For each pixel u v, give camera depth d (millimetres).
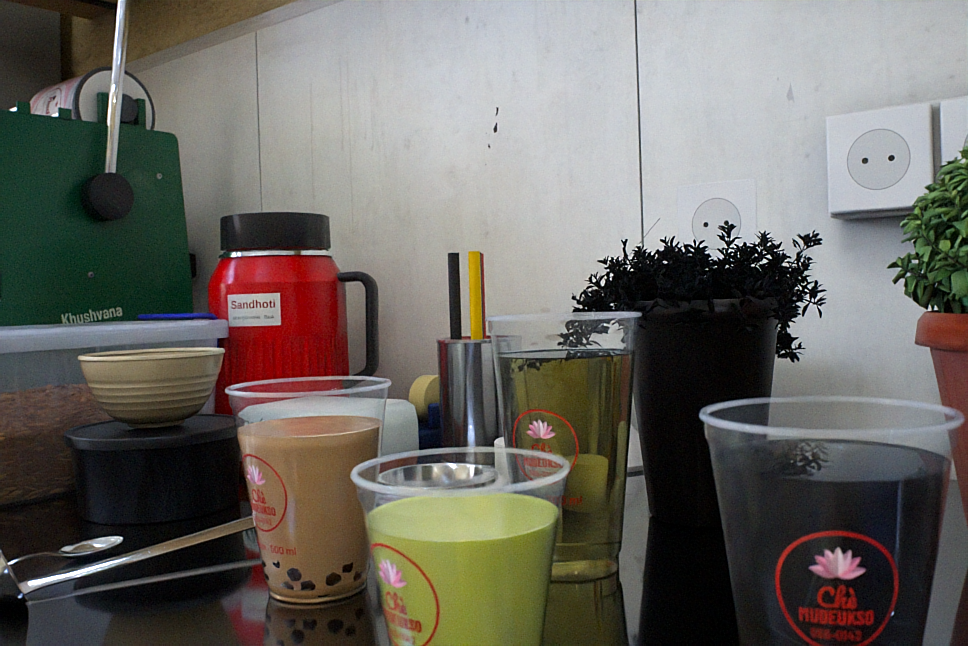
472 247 1009
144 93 1144
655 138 862
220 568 537
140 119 1122
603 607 451
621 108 883
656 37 856
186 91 1340
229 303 914
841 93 751
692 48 833
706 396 577
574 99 917
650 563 522
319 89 1155
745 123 805
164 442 645
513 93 964
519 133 962
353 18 1111
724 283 598
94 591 496
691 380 579
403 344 1083
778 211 791
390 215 1086
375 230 1103
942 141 667
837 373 765
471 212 1008
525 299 967
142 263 1094
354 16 1109
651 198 868
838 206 718
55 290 1002
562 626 427
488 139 988
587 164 911
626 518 630
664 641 404
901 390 733
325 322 938
